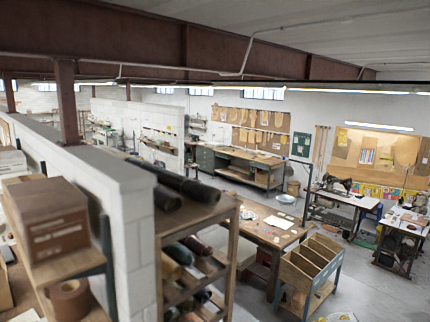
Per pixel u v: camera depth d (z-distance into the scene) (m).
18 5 1.259
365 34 2.027
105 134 6.607
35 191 1.149
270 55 2.680
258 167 6.572
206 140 8.931
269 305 3.237
